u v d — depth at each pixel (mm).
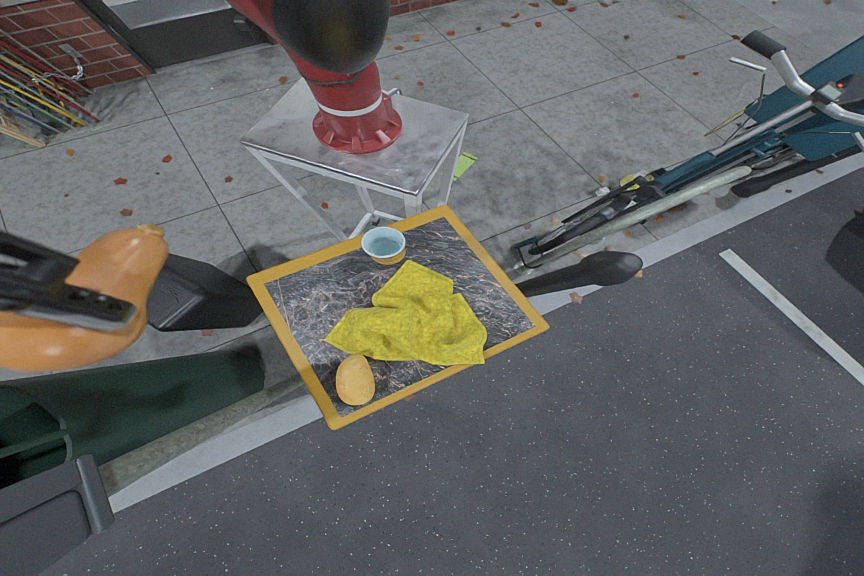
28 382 628
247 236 1566
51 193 1607
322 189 1679
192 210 1604
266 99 1885
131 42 1750
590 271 664
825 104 642
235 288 1238
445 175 838
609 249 1617
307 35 230
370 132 538
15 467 758
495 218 1658
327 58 253
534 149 1831
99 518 304
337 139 557
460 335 471
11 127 1579
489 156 1801
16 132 1586
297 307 495
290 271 517
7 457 760
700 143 1898
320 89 439
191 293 965
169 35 1792
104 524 304
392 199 1674
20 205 1576
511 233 1630
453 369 473
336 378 423
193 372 973
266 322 1421
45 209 1574
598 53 2147
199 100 1862
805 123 1053
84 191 1618
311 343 477
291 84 1935
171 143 1745
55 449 845
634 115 1958
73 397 636
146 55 1840
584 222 1087
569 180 1764
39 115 1777
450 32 2159
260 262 1520
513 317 503
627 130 1912
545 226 1653
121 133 1756
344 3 207
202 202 1623
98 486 319
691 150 1876
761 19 2352
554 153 1827
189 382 914
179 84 1900
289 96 601
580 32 2217
